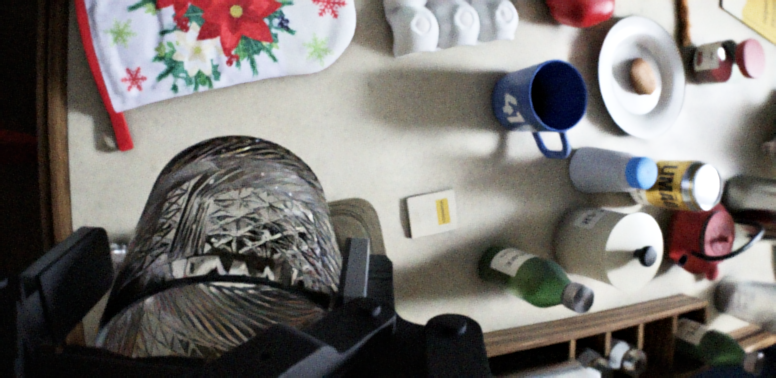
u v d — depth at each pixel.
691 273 0.687
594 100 0.664
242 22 0.493
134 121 0.491
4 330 0.086
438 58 0.590
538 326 0.639
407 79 0.580
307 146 0.549
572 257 0.617
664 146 0.710
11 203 1.076
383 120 0.574
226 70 0.497
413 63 0.581
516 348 0.582
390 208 0.582
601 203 0.676
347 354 0.098
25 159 0.623
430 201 0.591
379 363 0.108
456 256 0.611
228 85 0.509
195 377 0.080
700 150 0.736
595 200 0.672
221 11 0.485
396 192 0.583
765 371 1.300
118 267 0.468
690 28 0.702
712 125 0.744
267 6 0.500
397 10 0.555
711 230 0.650
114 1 0.458
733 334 0.795
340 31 0.533
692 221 0.661
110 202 0.488
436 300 0.606
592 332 0.617
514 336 0.609
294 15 0.512
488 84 0.612
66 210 0.474
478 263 0.621
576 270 0.626
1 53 1.048
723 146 0.755
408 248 0.591
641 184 0.559
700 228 0.655
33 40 1.071
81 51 0.470
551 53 0.638
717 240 0.654
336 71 0.554
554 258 0.656
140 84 0.474
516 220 0.634
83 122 0.475
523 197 0.636
